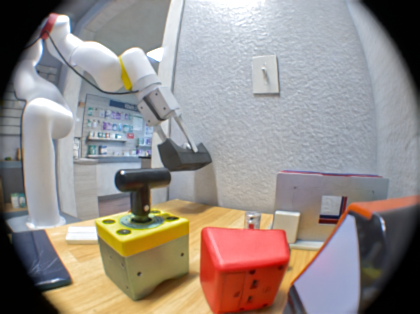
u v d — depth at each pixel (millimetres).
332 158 404
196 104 580
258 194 494
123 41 2044
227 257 129
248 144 507
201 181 574
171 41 614
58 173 1188
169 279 188
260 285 129
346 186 244
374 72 302
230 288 125
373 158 349
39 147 300
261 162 491
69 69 1163
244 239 150
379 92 296
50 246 175
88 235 246
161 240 172
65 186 1241
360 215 63
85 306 108
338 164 397
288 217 273
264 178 487
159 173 197
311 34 407
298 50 431
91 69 349
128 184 164
